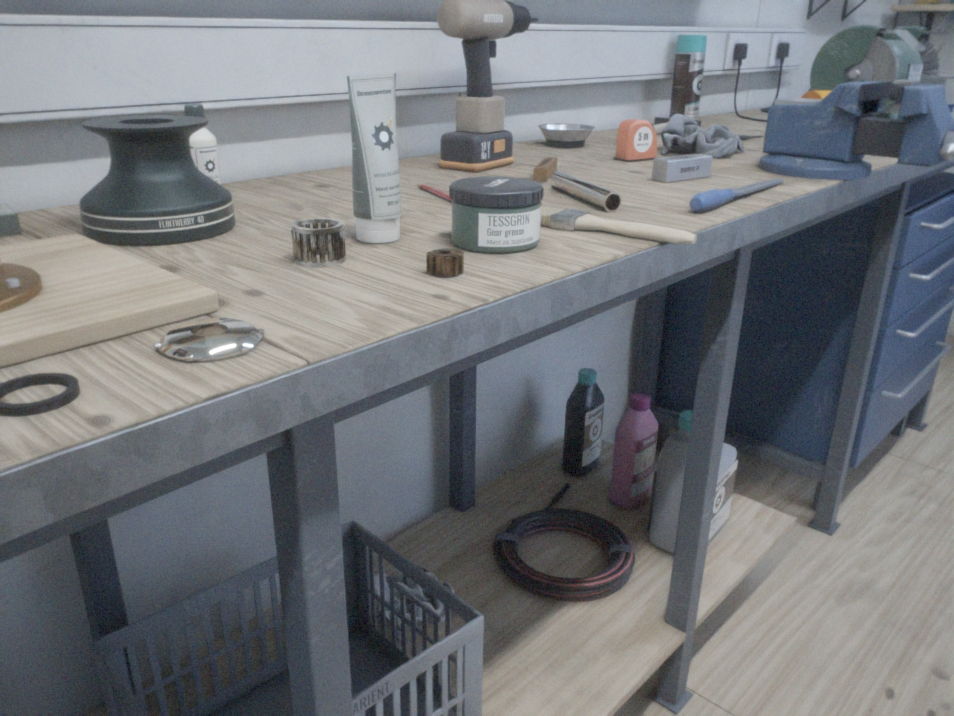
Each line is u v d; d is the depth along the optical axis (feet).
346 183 3.717
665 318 6.931
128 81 3.123
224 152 3.664
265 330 1.925
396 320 2.003
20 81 2.848
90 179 3.259
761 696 4.690
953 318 10.234
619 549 4.868
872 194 4.359
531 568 4.704
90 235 2.669
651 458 5.483
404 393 2.199
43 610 3.619
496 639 4.317
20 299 1.892
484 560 4.954
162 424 1.516
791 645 5.083
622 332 6.856
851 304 5.816
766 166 4.186
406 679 3.188
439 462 5.469
